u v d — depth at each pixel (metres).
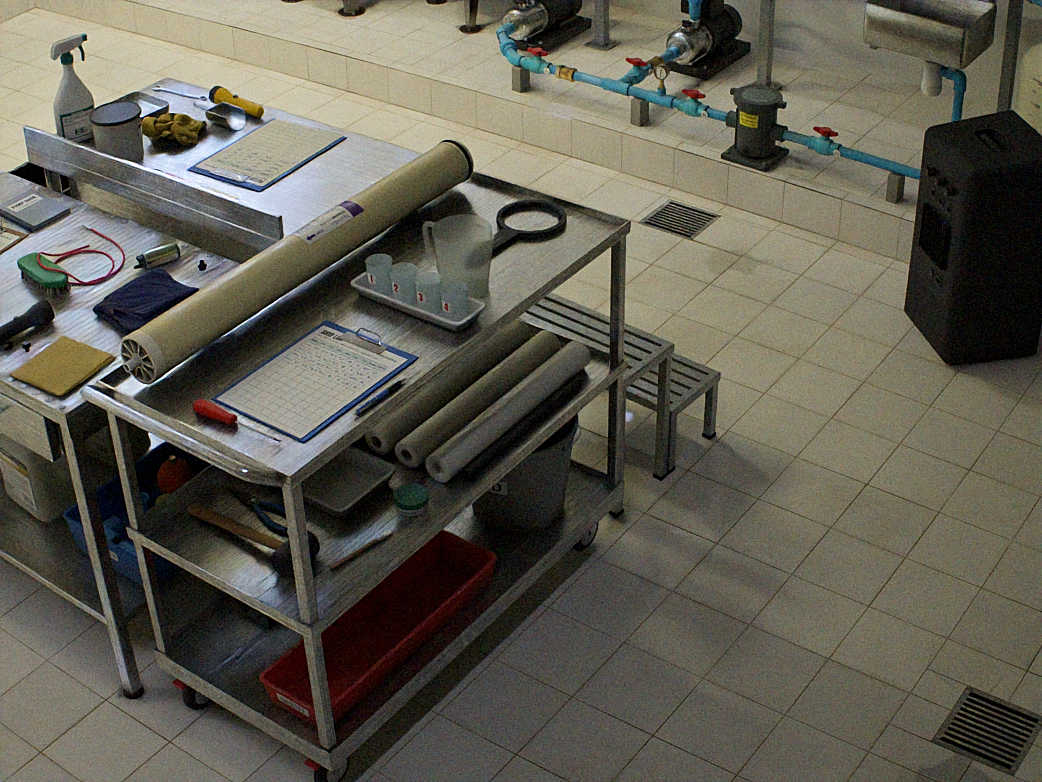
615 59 5.864
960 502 3.919
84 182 3.670
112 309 3.198
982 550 3.763
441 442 3.275
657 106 5.511
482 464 3.238
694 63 5.730
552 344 3.540
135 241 3.491
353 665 3.254
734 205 5.206
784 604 3.627
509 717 3.349
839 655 3.481
